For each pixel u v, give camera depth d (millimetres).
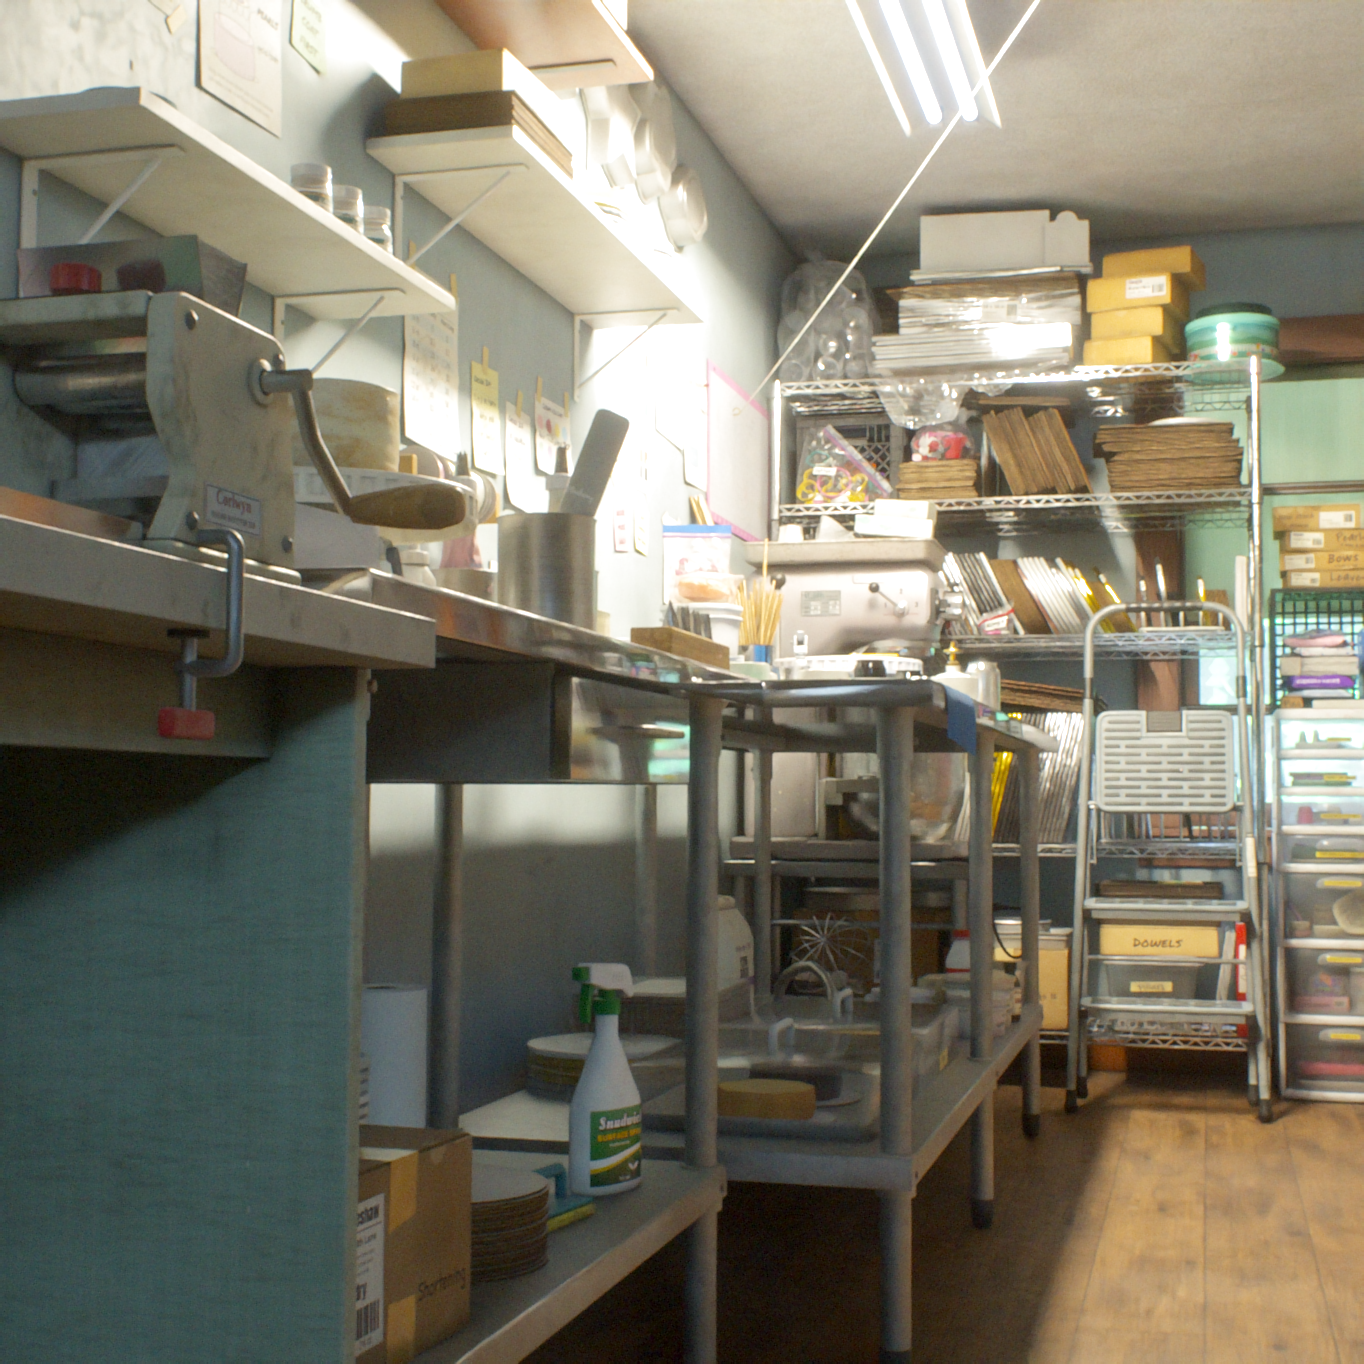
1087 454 5631
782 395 5322
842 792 4715
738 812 5018
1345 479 5477
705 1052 2403
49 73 2048
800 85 4452
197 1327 1249
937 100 4250
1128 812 4875
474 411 3221
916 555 4725
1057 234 5228
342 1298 1223
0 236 1961
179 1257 1256
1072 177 5091
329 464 1076
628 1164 2257
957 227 5290
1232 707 5465
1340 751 4967
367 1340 1496
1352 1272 3119
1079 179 5107
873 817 4738
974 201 5298
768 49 4242
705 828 2421
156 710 1124
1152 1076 5376
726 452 4919
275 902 1254
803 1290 2980
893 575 4773
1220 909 4687
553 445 3614
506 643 1589
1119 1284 3031
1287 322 5484
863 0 3634
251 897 1259
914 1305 2895
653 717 2080
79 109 1857
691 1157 2397
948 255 5289
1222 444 5013
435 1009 2673
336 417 1939
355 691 1249
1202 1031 5437
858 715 3491
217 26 2395
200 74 2358
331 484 1082
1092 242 5668
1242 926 4924
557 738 1816
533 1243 1868
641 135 4083
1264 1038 4640
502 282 3369
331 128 2712
